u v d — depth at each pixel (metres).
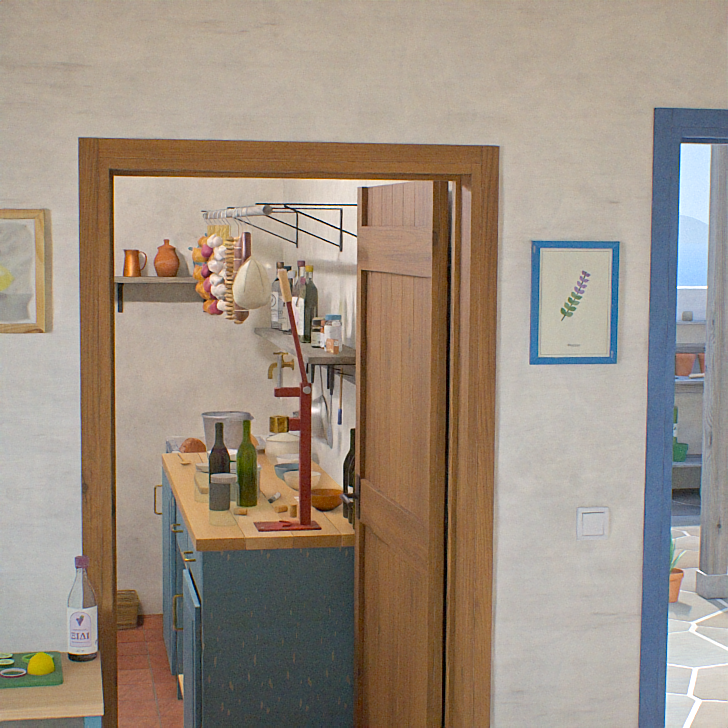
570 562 3.645
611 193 3.581
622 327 3.617
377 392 4.338
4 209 3.284
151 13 3.330
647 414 3.640
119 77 3.328
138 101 3.341
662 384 3.639
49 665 3.202
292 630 4.655
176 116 3.361
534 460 3.603
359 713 4.569
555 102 3.534
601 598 3.670
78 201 3.335
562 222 3.564
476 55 3.485
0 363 3.333
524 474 3.601
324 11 3.406
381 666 4.332
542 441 3.603
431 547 3.749
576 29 3.528
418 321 3.883
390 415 4.189
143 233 6.871
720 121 3.607
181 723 5.484
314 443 6.155
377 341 4.330
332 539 4.655
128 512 6.972
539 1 3.504
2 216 3.285
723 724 5.517
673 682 6.035
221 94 3.377
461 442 3.610
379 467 4.327
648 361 3.631
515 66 3.506
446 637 3.721
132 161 3.339
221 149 3.376
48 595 3.400
